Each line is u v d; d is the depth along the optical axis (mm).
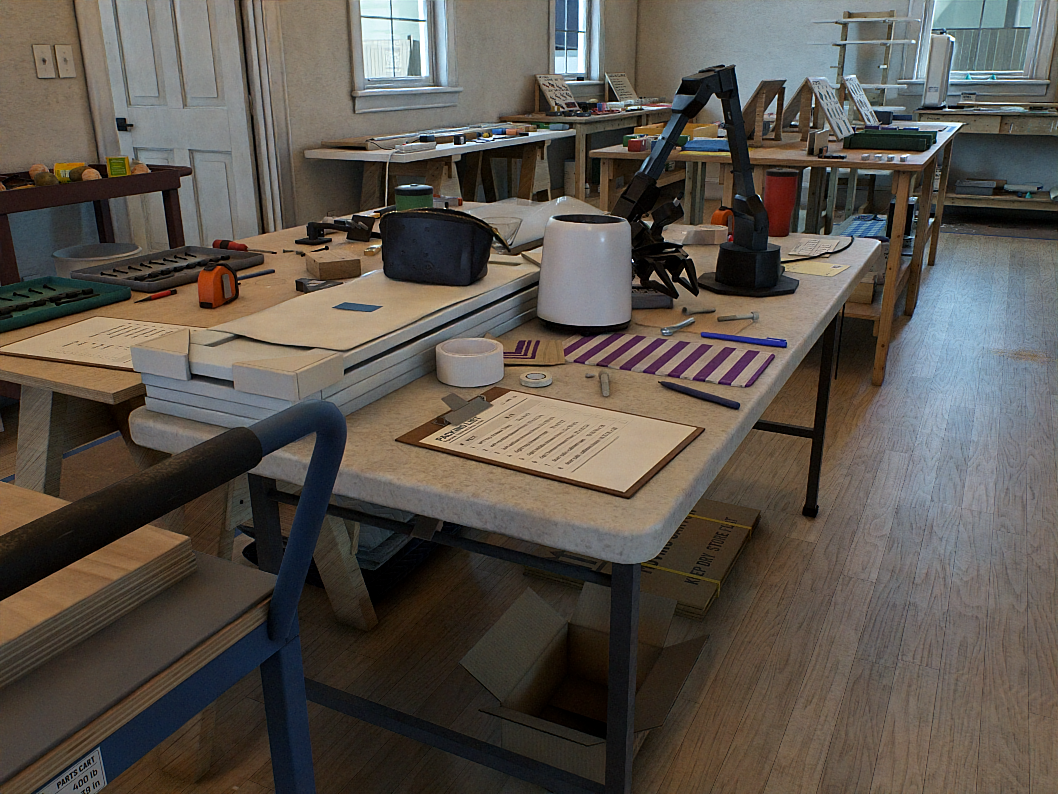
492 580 2263
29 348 1444
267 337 1279
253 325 1323
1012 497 2684
